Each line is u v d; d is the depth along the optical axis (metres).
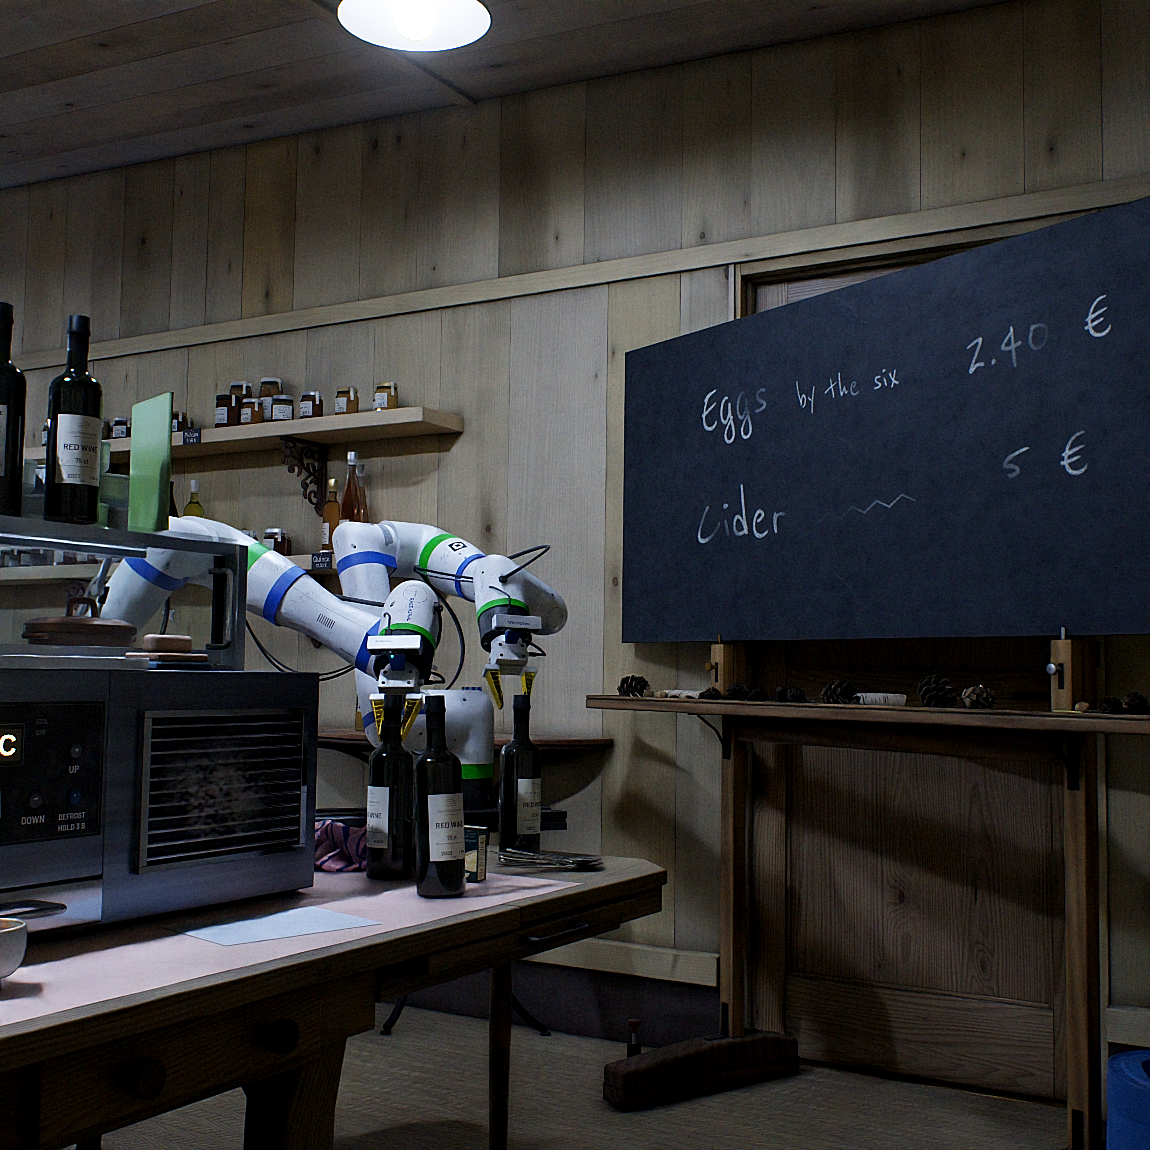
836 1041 3.774
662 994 3.931
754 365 3.604
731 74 4.057
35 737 1.681
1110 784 3.389
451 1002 4.296
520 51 4.128
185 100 4.664
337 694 4.654
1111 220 2.761
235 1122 3.236
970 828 3.641
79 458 1.962
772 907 3.894
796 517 3.447
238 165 5.065
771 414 3.541
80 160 5.342
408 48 3.343
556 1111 3.351
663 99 4.169
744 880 3.624
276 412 4.619
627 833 4.058
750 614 3.565
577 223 4.294
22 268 5.657
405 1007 4.365
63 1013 1.356
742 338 3.648
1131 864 3.352
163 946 1.684
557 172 4.346
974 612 2.985
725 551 3.658
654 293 4.137
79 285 5.469
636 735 4.065
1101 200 3.478
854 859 3.795
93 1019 1.354
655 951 3.924
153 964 1.582
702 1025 3.862
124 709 1.805
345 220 4.782
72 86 4.595
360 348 4.708
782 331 3.524
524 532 4.316
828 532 3.354
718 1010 3.841
